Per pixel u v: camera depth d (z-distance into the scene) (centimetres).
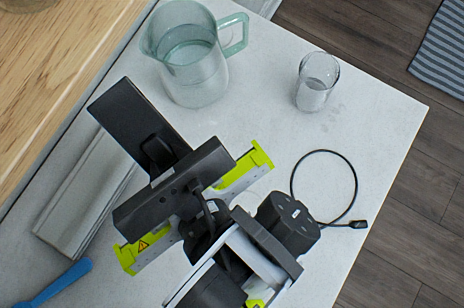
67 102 42.2
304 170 94.0
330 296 87.5
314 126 96.6
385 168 94.5
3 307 85.9
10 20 43.0
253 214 91.4
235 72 99.5
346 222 91.3
